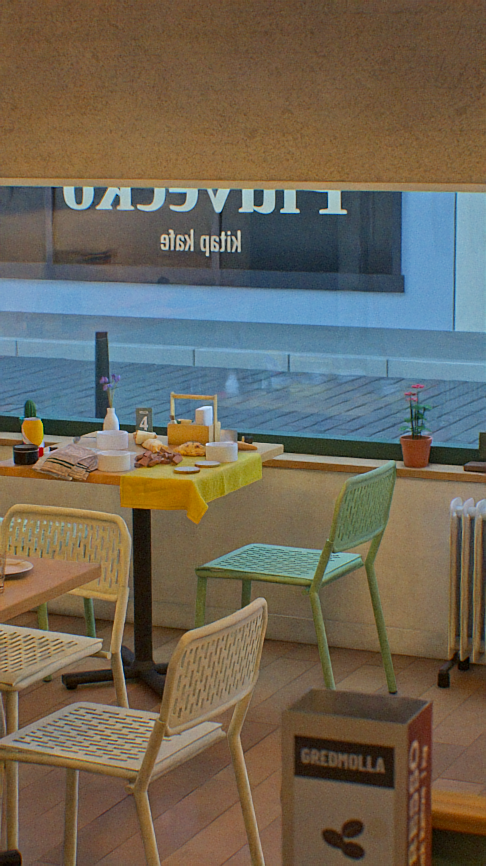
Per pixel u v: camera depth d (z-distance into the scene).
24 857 4.797
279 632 6.736
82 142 6.720
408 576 6.515
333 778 1.898
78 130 6.720
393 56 6.210
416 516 6.470
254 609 4.218
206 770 5.422
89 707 4.536
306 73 6.341
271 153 6.435
